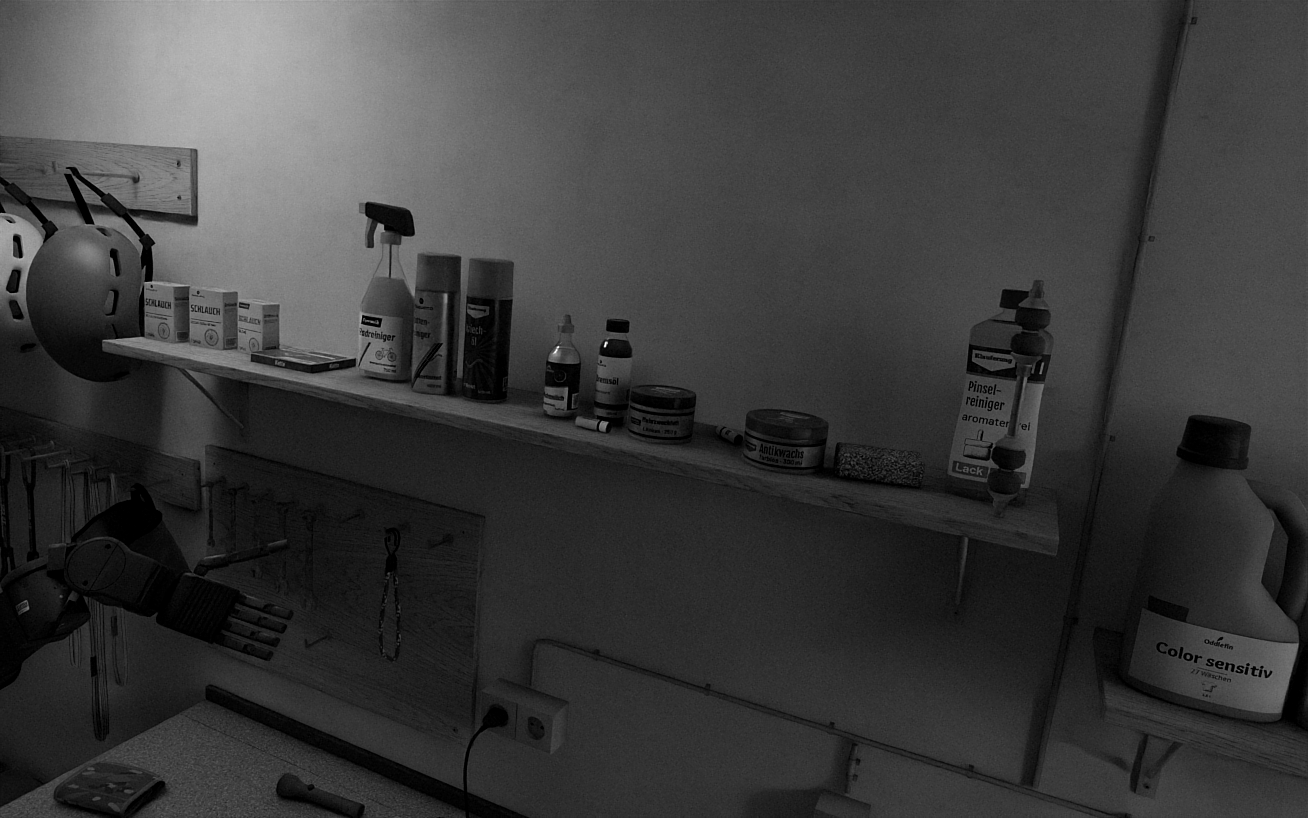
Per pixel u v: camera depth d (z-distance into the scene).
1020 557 1.076
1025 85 0.999
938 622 1.130
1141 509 1.012
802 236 1.133
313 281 1.495
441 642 1.469
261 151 1.503
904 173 1.069
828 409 1.151
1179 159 0.947
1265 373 0.942
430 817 1.480
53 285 1.486
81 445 1.808
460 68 1.312
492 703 1.399
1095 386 1.014
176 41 1.552
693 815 1.328
